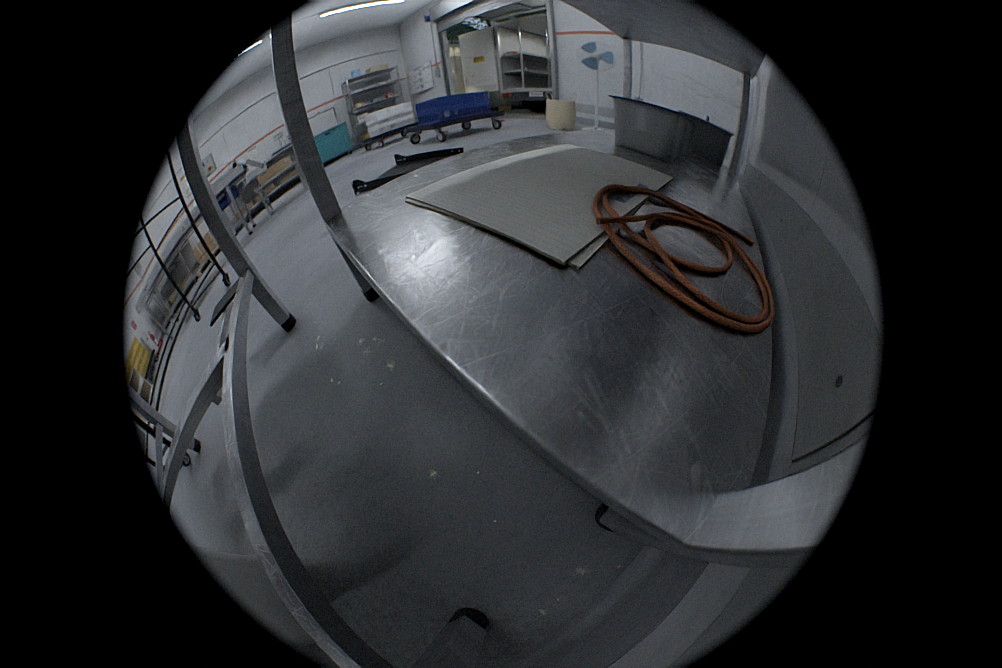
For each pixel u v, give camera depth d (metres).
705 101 0.979
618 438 0.109
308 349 0.437
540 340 0.148
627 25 0.262
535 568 0.204
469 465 0.299
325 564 0.177
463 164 0.393
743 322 0.137
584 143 0.504
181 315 1.006
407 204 0.295
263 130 1.666
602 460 0.103
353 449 0.311
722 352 0.128
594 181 0.290
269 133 1.837
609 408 0.119
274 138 1.900
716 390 0.113
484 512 0.258
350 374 0.394
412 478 0.288
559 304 0.164
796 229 0.166
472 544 0.230
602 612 0.135
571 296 0.167
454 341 0.152
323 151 2.788
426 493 0.275
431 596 0.175
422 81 3.058
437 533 0.240
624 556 0.195
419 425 0.336
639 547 0.198
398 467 0.297
